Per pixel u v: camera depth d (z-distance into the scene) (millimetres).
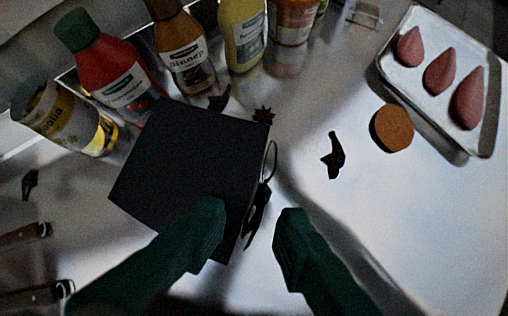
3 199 188
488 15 1028
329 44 303
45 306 89
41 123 155
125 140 257
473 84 151
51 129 166
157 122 155
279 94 264
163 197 112
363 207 138
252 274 121
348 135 199
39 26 230
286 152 208
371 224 122
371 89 230
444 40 233
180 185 117
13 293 85
